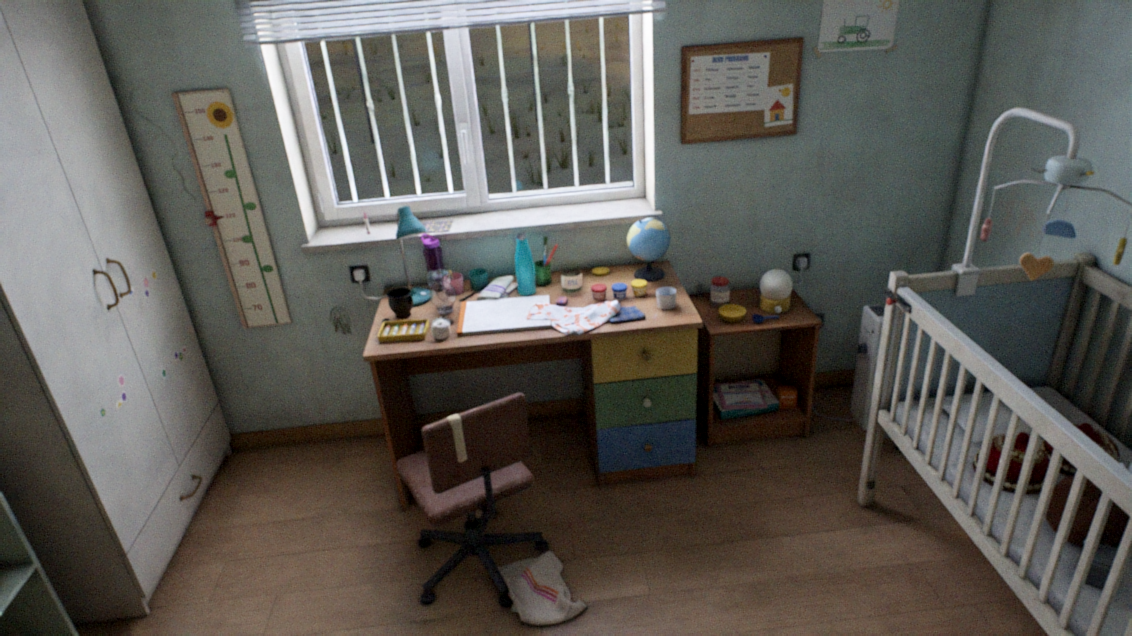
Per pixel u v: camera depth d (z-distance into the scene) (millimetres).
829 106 2904
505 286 2941
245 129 2757
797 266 3212
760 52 2771
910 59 2848
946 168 3064
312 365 3232
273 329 3138
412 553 2733
